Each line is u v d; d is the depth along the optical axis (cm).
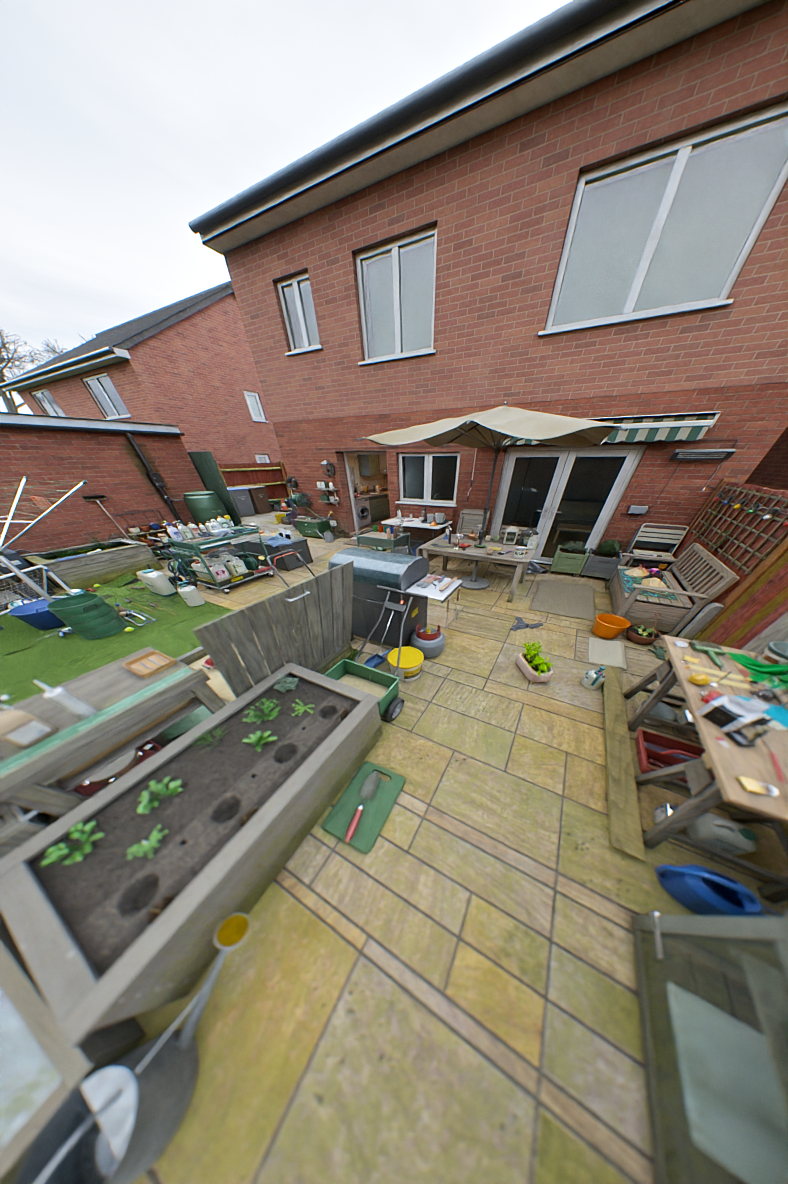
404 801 145.2
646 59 201.1
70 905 83.5
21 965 80.6
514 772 158.3
